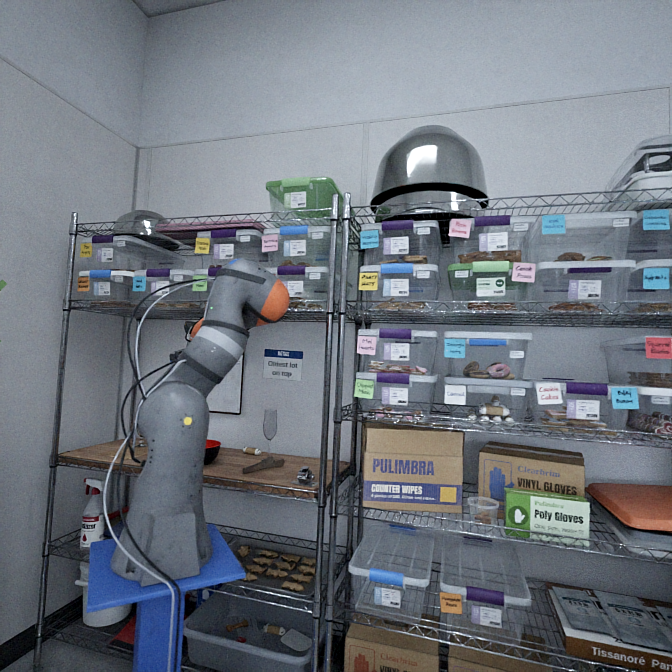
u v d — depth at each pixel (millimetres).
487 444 1565
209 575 995
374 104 1974
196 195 2213
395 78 1954
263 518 1976
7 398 1699
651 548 1154
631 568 1559
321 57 2069
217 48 2245
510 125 1795
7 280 1688
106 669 1722
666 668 1173
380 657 1408
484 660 1351
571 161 1718
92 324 2082
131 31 2278
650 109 1652
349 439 1890
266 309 1220
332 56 2053
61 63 1890
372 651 1416
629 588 1556
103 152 2121
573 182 1710
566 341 1675
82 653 1807
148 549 954
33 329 1795
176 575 965
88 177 2040
